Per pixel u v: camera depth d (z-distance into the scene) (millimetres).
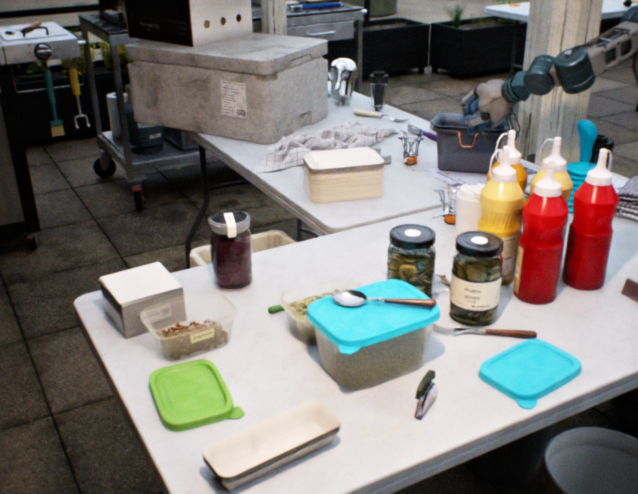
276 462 1041
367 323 1212
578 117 2159
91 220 3745
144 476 2107
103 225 3687
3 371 2577
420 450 1099
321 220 1863
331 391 1230
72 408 2393
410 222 1842
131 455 2186
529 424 1183
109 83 4890
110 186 4171
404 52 6386
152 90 2565
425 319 1217
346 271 1612
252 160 2276
